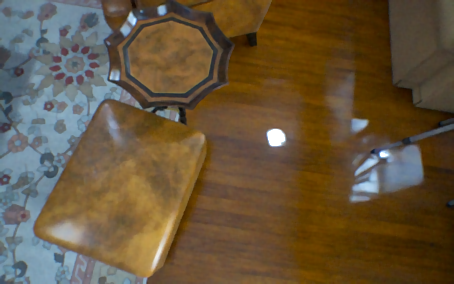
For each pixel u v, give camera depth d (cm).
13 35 162.6
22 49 160.4
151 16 103.7
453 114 167.7
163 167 102.2
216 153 150.9
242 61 168.5
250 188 146.7
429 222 147.9
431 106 163.9
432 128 164.0
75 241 94.3
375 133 160.6
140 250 94.1
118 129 104.8
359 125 161.4
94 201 96.4
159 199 99.2
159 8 103.2
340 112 163.0
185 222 139.6
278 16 180.0
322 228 143.2
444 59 143.1
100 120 106.7
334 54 174.4
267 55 170.9
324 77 169.1
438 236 146.1
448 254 143.7
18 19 165.9
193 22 105.0
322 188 149.2
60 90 154.7
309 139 156.8
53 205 96.9
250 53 170.5
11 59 158.2
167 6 104.2
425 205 150.4
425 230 146.5
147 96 94.9
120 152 102.0
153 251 95.2
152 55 99.4
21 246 131.1
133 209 96.7
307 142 156.2
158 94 95.4
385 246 142.8
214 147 151.8
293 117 160.1
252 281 133.9
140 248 94.2
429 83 156.3
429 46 143.4
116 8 121.2
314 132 158.3
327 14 183.1
